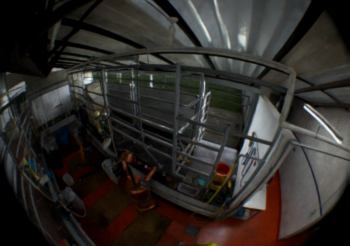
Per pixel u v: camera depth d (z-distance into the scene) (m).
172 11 0.501
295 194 1.204
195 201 1.693
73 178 2.076
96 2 0.350
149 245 1.141
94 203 1.703
